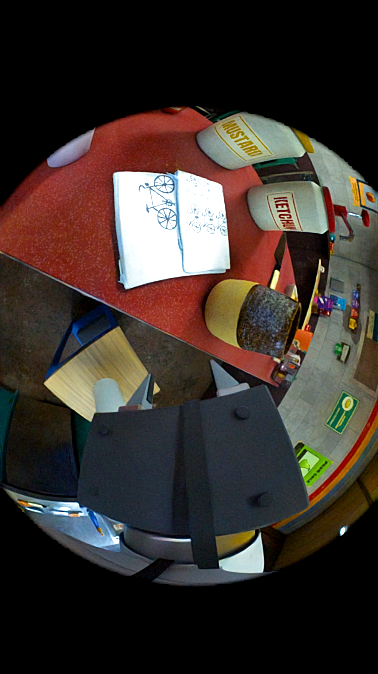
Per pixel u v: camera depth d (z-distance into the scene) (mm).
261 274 345
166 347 1376
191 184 119
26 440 295
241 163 103
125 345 382
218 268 224
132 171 76
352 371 905
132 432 59
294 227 191
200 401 67
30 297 456
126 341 380
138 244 137
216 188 142
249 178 170
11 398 365
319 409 1078
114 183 74
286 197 133
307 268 1562
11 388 428
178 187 116
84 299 752
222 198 160
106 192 80
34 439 361
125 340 377
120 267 141
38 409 571
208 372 2008
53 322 645
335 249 1103
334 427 865
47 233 63
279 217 187
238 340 216
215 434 52
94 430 62
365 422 575
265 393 60
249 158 81
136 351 1184
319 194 78
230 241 233
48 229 61
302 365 1382
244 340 207
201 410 62
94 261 122
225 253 218
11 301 338
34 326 541
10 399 350
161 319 217
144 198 108
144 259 152
